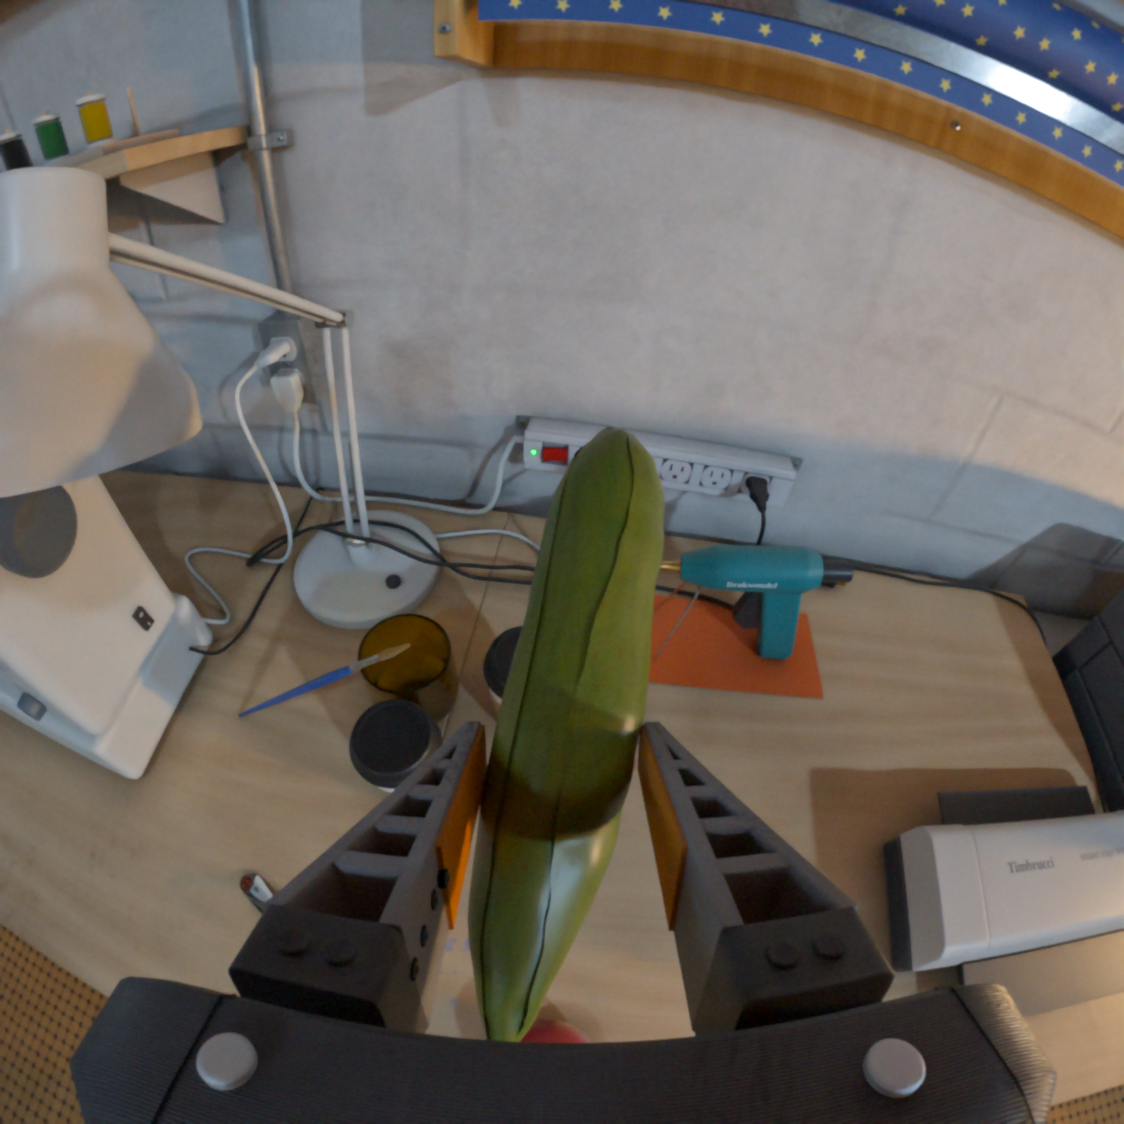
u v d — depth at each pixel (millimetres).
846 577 414
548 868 99
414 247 446
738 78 285
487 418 588
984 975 258
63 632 284
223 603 518
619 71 298
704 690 486
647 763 112
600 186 385
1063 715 453
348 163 384
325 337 406
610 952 325
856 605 567
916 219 339
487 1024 95
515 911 96
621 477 137
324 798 394
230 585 543
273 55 300
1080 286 321
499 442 611
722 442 562
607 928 338
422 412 593
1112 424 406
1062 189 261
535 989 92
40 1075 503
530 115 343
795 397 504
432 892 71
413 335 520
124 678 351
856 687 489
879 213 346
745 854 78
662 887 87
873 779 419
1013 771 411
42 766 362
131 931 285
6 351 118
